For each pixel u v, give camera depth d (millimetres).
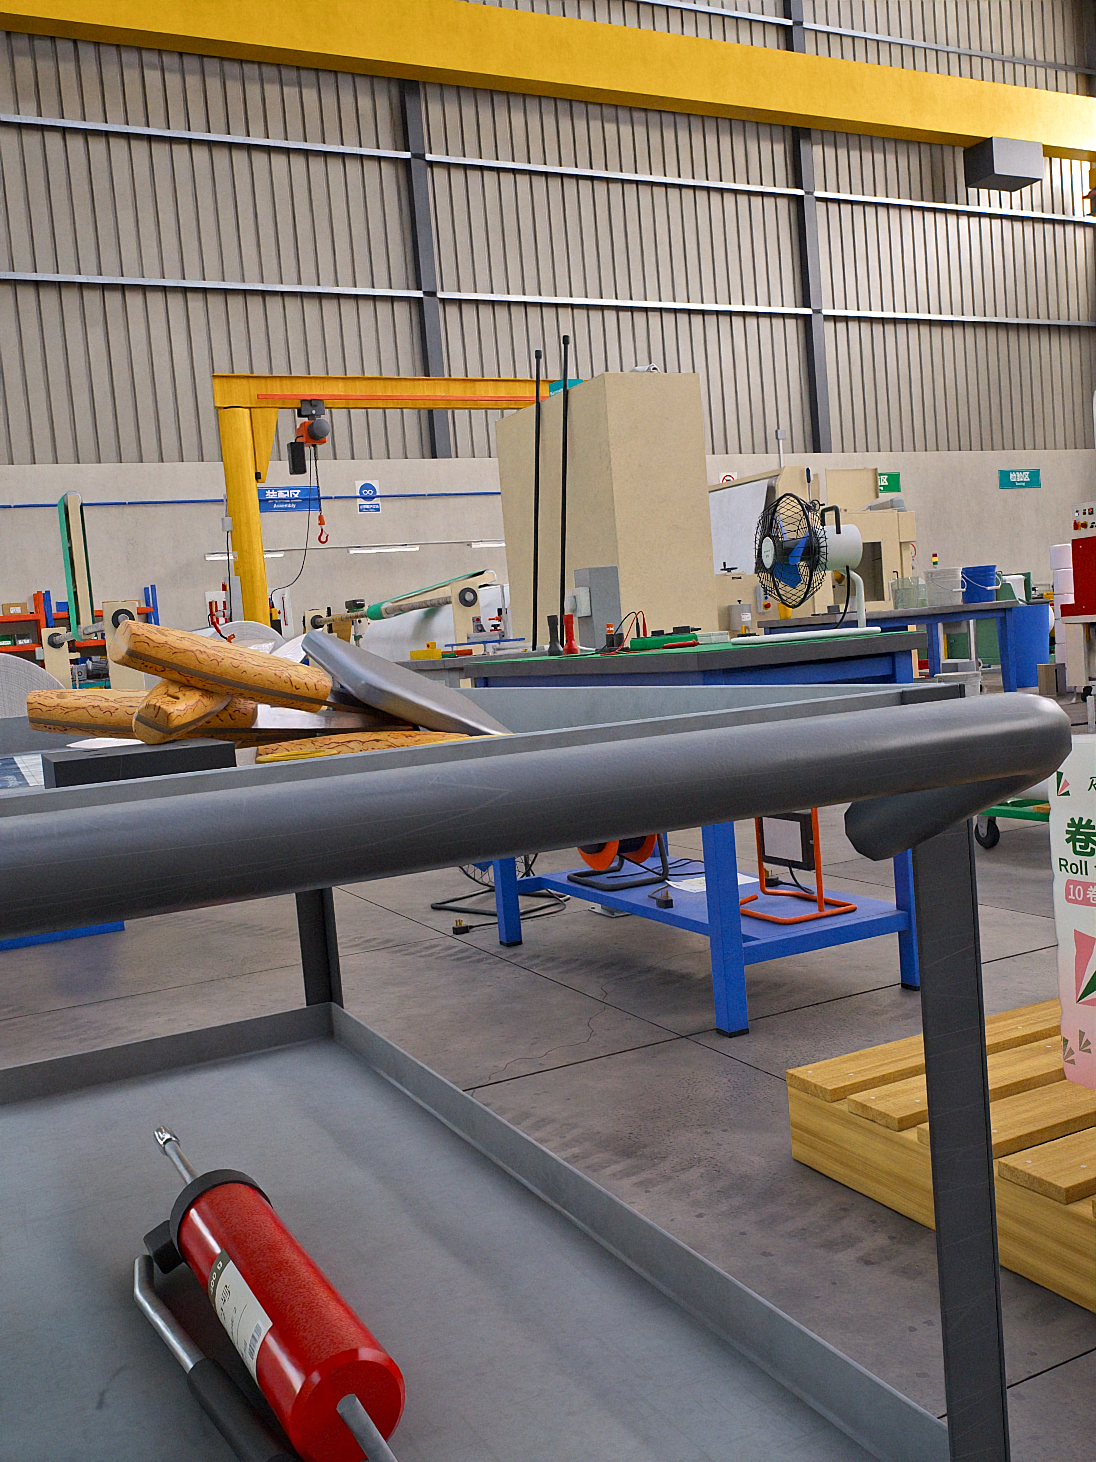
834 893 3209
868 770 358
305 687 619
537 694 830
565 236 17528
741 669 3440
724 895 2716
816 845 2943
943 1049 509
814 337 19156
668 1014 2940
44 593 14517
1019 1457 1322
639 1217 784
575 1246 828
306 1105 1130
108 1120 1134
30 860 264
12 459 14555
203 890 282
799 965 3262
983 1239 521
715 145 18501
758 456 18779
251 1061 1268
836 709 485
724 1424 631
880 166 19817
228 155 15523
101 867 270
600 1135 2263
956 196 20518
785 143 19043
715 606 6104
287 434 15907
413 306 16575
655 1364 687
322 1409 609
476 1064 2701
